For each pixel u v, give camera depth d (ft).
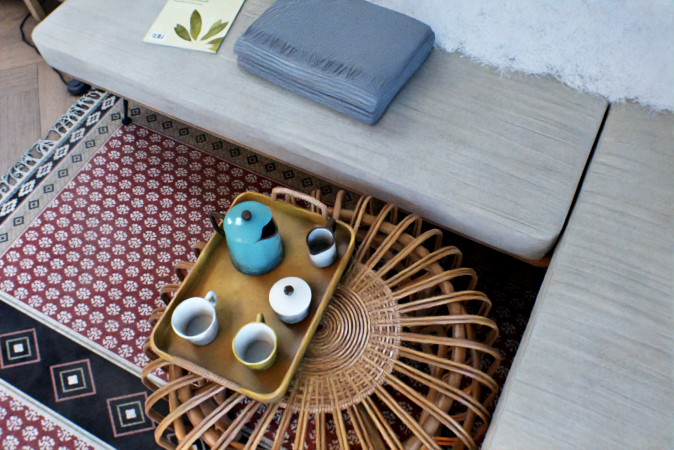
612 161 4.177
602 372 3.361
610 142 4.281
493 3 4.926
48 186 6.006
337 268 3.621
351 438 4.611
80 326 5.178
